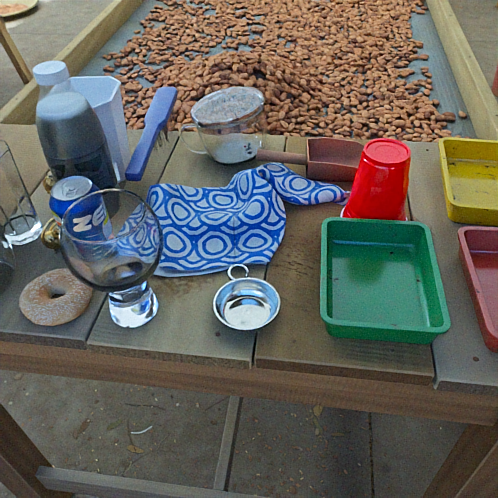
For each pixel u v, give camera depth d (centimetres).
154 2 163.3
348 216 67.2
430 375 51.1
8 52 291.2
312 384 56.8
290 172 76.4
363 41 129.0
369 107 103.8
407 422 135.6
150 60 126.2
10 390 147.7
